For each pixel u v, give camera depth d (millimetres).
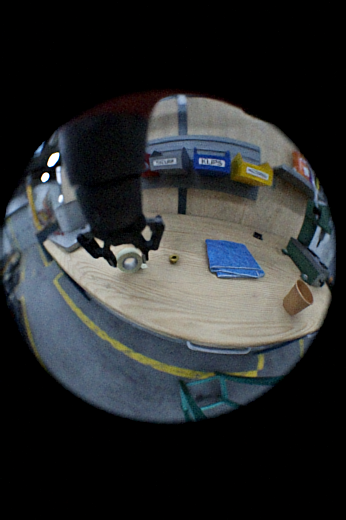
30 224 2663
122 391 265
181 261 252
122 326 810
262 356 388
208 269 227
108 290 177
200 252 283
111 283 192
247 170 230
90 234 119
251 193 407
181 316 142
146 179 583
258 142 184
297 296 81
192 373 455
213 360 528
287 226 386
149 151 442
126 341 689
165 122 281
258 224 498
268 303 132
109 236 118
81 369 310
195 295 173
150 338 740
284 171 167
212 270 213
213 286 187
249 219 511
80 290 857
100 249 158
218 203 541
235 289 175
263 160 250
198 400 215
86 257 266
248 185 394
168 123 285
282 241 392
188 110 181
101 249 159
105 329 749
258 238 381
